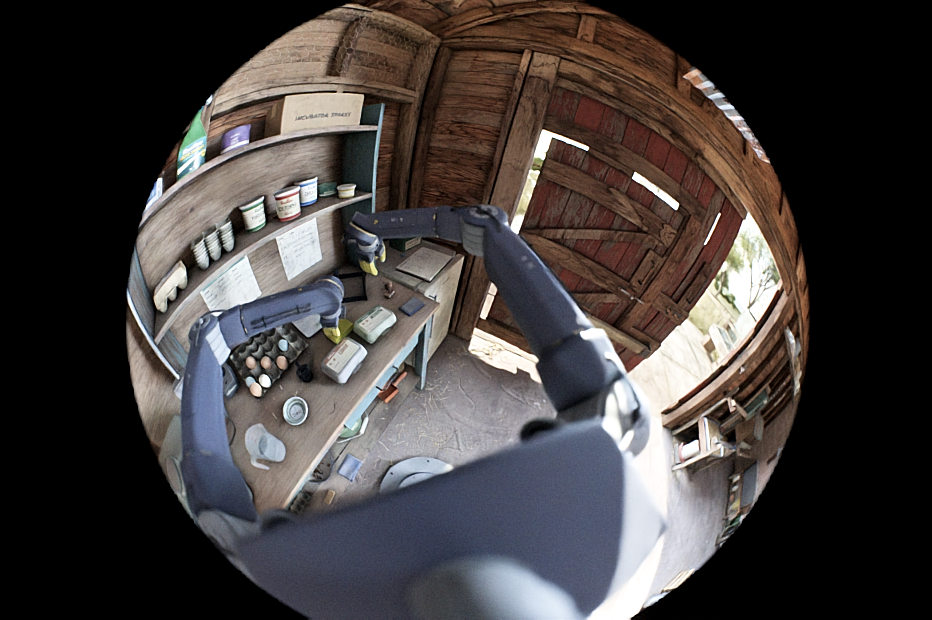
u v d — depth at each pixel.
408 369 1.386
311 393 0.548
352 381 0.623
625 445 0.140
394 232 0.491
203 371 0.138
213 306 0.365
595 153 0.774
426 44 0.390
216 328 0.215
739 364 0.733
